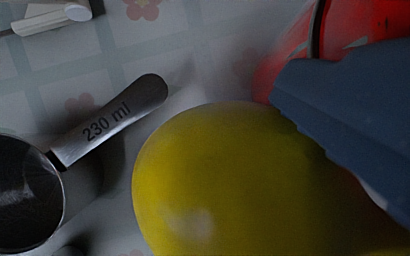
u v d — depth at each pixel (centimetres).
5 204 14.5
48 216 15.7
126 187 16.8
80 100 15.9
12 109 16.0
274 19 15.1
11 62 15.5
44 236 13.0
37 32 15.0
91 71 15.6
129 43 15.3
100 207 17.0
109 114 11.0
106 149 16.4
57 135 14.3
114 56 15.5
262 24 15.1
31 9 14.3
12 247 12.3
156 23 15.2
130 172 16.6
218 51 15.4
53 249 17.5
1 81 15.7
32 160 16.3
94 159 15.4
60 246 17.5
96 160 15.7
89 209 17.0
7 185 15.1
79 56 15.5
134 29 15.2
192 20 15.1
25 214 15.0
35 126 16.2
